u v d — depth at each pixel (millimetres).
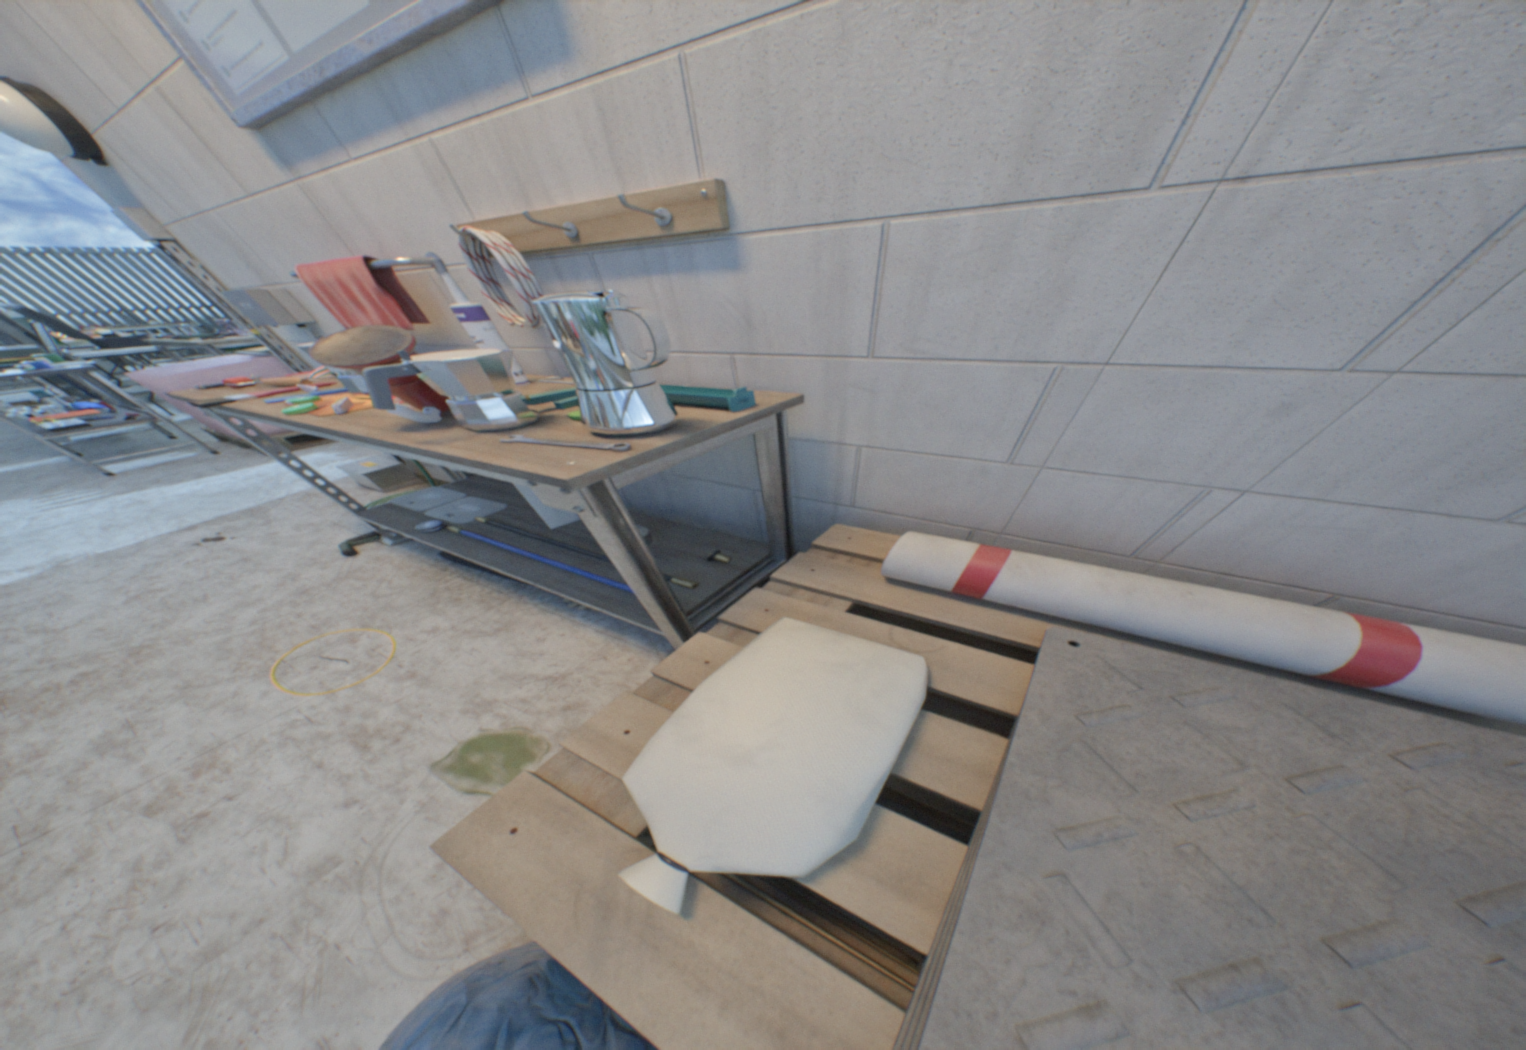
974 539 853
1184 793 396
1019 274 488
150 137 959
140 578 1442
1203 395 504
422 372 530
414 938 597
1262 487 555
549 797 444
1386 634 467
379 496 1945
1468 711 452
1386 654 455
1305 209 368
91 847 719
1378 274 379
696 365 803
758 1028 300
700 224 579
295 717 926
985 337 554
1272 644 491
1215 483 576
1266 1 304
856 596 697
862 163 469
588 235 665
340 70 619
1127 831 370
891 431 733
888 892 363
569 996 415
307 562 1479
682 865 362
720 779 401
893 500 863
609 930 350
